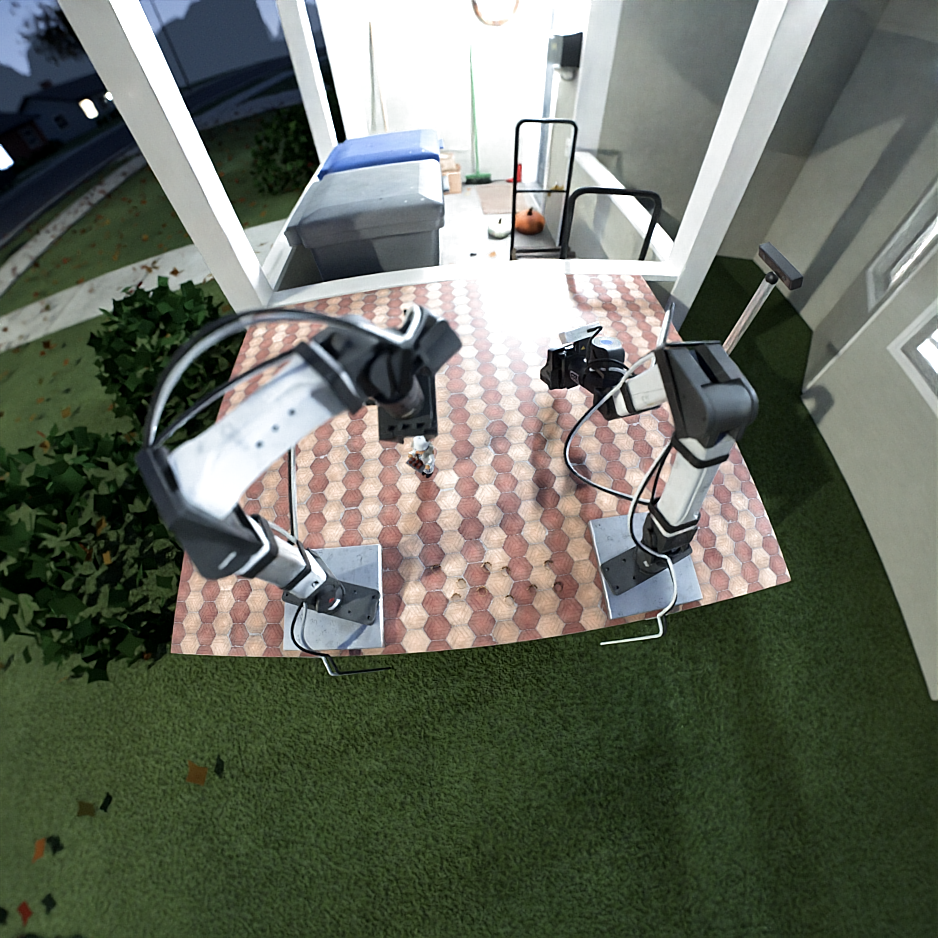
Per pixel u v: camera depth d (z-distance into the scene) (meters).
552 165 2.356
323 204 1.124
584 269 1.219
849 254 1.757
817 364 1.848
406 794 1.078
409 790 1.086
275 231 2.964
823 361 1.769
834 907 0.739
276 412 0.300
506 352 0.985
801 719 1.111
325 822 1.016
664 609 0.612
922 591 1.162
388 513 0.772
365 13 1.863
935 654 1.066
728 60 1.375
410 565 0.720
